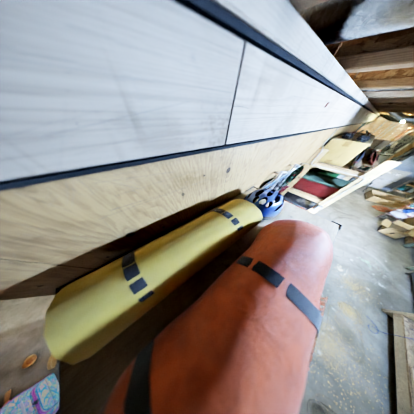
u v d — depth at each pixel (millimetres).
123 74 122
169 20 116
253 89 231
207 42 144
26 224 165
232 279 225
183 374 133
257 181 715
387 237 2369
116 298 192
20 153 117
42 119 112
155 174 237
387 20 210
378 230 2477
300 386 137
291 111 375
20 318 1273
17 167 122
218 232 306
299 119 452
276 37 179
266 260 236
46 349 1122
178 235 292
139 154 187
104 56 108
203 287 309
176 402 118
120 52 112
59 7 84
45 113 110
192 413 111
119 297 194
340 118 861
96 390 192
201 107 194
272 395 124
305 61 251
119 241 316
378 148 2021
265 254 250
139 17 105
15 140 111
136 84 132
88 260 294
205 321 178
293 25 182
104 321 177
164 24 116
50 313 173
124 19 102
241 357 137
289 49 208
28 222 165
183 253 256
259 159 500
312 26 254
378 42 334
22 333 1192
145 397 124
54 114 114
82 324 170
